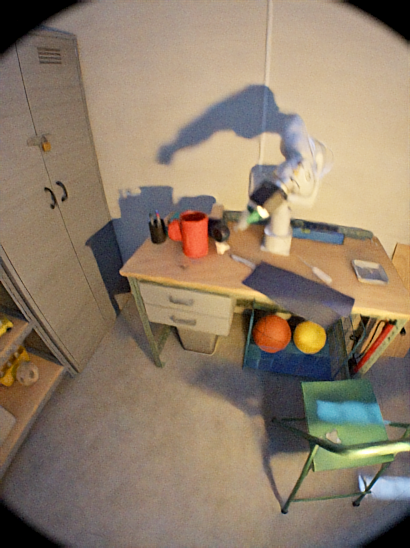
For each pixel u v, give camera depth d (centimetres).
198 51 84.8
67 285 123.3
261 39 76.9
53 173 99.8
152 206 142.8
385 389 130.3
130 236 161.9
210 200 131.9
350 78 78.0
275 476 99.6
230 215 130.3
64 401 127.6
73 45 85.1
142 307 112.1
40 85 77.8
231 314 109.6
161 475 100.6
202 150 114.8
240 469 103.2
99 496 90.2
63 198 108.7
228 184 123.6
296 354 150.2
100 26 81.5
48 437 109.7
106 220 149.2
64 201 110.9
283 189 63.0
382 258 103.5
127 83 98.9
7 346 90.9
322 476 97.3
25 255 93.4
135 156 124.1
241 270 96.4
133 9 75.4
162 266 98.8
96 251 144.6
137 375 144.3
